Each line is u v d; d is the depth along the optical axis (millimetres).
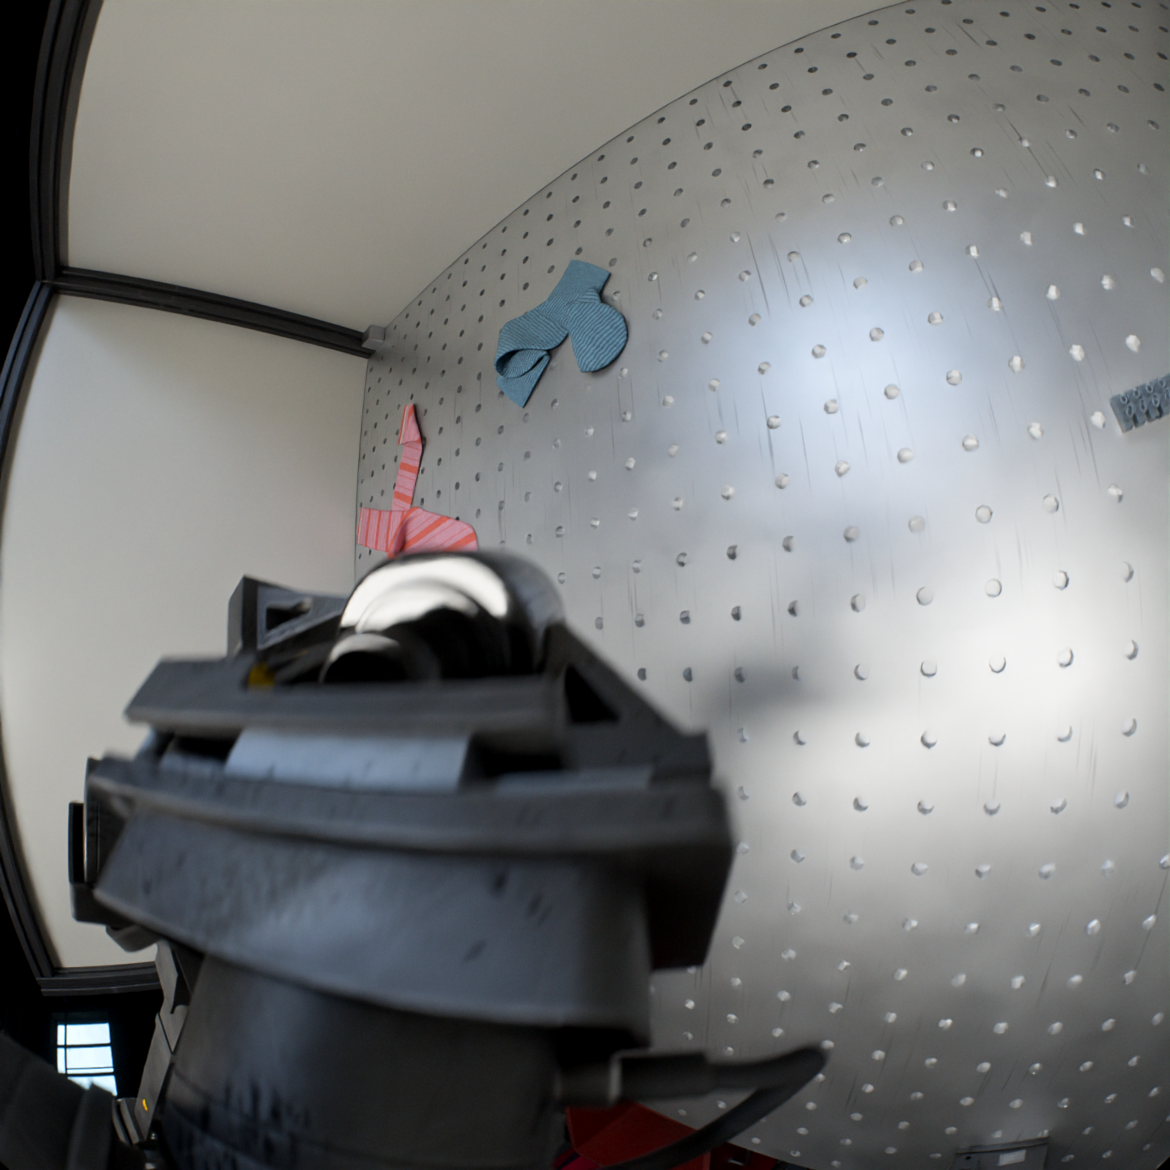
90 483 589
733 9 316
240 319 774
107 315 590
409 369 858
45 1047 1408
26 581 493
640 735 89
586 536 534
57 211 363
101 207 415
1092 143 166
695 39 367
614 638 501
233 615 164
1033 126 201
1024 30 161
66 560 552
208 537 751
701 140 443
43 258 416
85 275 520
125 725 599
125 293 588
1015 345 257
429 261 777
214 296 722
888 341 326
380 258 747
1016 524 264
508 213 681
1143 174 140
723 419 429
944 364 297
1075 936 185
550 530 572
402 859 52
